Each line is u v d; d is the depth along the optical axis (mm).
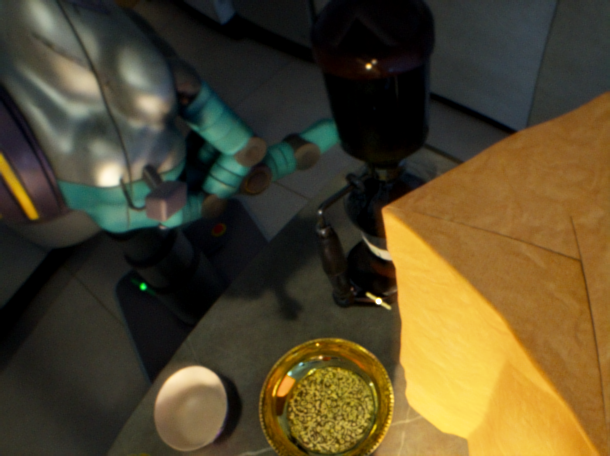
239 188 381
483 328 265
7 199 237
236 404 568
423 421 551
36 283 1673
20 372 1618
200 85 254
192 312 1198
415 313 317
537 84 1321
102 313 1640
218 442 559
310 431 555
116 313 1634
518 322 196
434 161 628
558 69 1222
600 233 201
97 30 222
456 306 261
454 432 535
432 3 1277
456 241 206
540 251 203
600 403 186
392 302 580
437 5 1273
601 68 1137
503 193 209
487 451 403
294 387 566
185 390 552
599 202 205
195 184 343
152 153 258
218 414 557
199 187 339
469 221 207
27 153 229
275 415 552
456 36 1332
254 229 1339
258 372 574
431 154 632
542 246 202
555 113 1390
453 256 204
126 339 1605
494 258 203
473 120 1734
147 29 266
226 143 300
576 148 215
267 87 1858
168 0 2040
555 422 237
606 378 186
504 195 209
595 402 186
